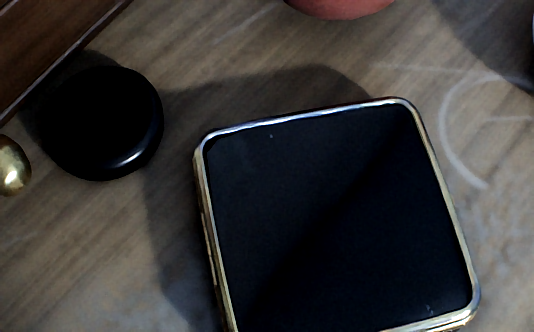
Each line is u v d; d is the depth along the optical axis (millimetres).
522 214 236
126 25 269
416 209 221
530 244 231
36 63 244
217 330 217
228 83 258
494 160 246
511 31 273
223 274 210
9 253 226
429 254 214
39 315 217
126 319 217
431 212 221
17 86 242
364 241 216
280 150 230
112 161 233
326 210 220
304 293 208
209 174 226
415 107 239
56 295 220
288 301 207
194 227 232
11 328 215
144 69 260
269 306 206
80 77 248
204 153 229
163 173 241
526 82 261
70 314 218
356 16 250
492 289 224
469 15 276
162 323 216
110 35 267
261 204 221
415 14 275
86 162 232
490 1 279
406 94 257
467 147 248
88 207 234
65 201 235
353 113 237
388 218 219
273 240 215
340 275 211
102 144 235
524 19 276
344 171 227
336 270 211
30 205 234
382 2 245
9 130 247
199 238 230
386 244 215
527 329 218
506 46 269
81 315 217
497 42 270
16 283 222
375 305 207
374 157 229
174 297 220
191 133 248
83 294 221
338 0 237
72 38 254
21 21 226
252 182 224
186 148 245
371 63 263
